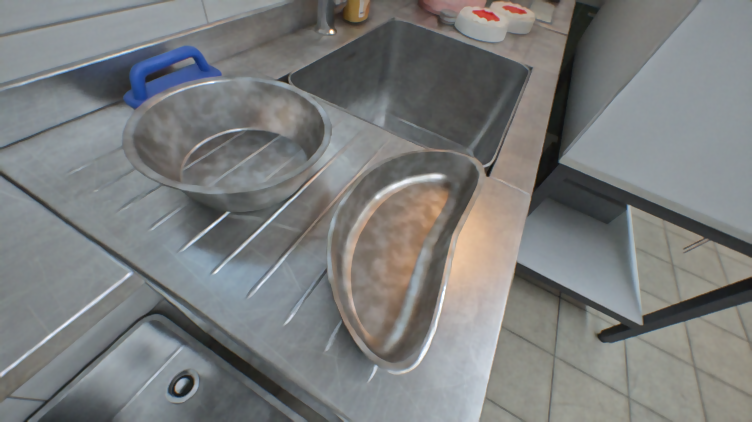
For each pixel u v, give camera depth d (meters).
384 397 0.239
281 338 0.255
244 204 0.311
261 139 0.414
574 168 0.815
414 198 0.385
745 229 0.707
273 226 0.327
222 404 0.756
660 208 0.784
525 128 0.547
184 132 0.366
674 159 0.683
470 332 0.284
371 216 0.355
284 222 0.333
